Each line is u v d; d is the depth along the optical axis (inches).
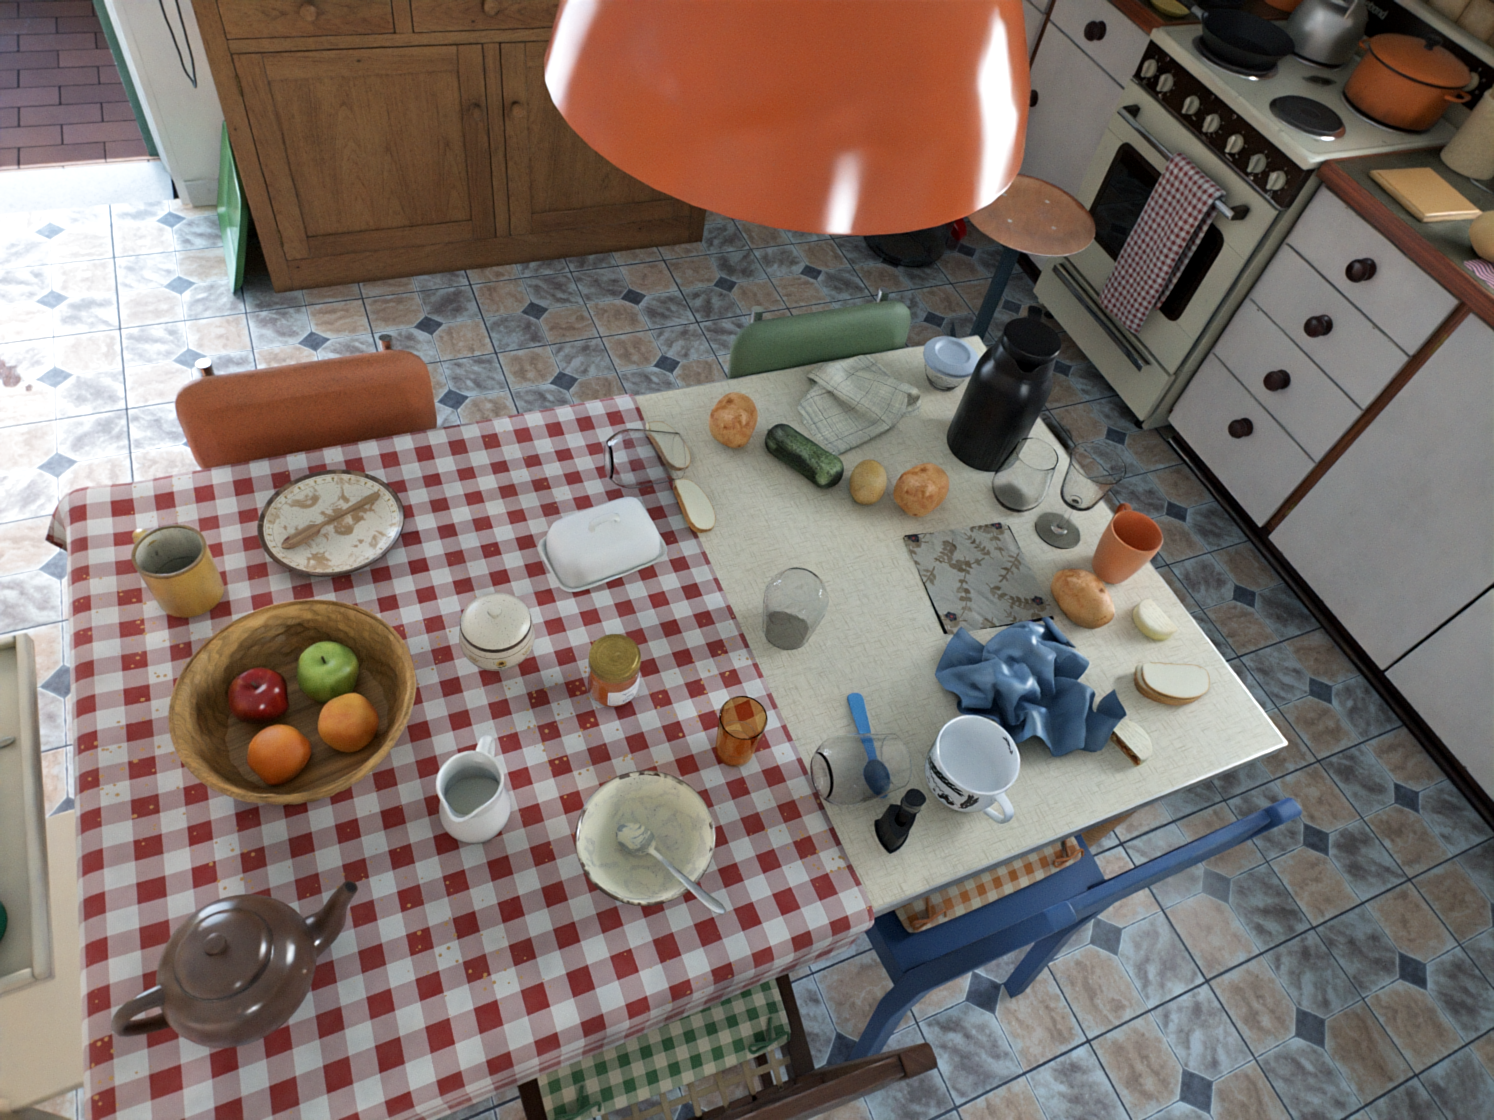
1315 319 90.68
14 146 114.61
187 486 54.17
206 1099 37.64
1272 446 99.87
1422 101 90.01
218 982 35.74
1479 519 82.77
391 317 107.36
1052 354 58.37
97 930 40.33
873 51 24.03
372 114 96.29
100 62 127.15
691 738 49.99
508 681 50.32
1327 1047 75.35
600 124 26.37
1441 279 80.11
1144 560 58.20
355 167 99.70
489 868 44.54
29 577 82.09
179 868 42.48
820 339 67.61
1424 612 89.05
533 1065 41.00
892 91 24.57
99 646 47.72
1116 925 78.60
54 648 78.71
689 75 24.53
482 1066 39.69
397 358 58.58
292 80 91.07
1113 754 53.41
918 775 50.81
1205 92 95.03
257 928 37.10
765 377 67.19
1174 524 106.99
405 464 57.63
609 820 45.99
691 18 24.10
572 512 57.52
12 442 89.89
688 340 112.67
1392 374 86.82
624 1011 41.77
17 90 120.98
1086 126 113.13
